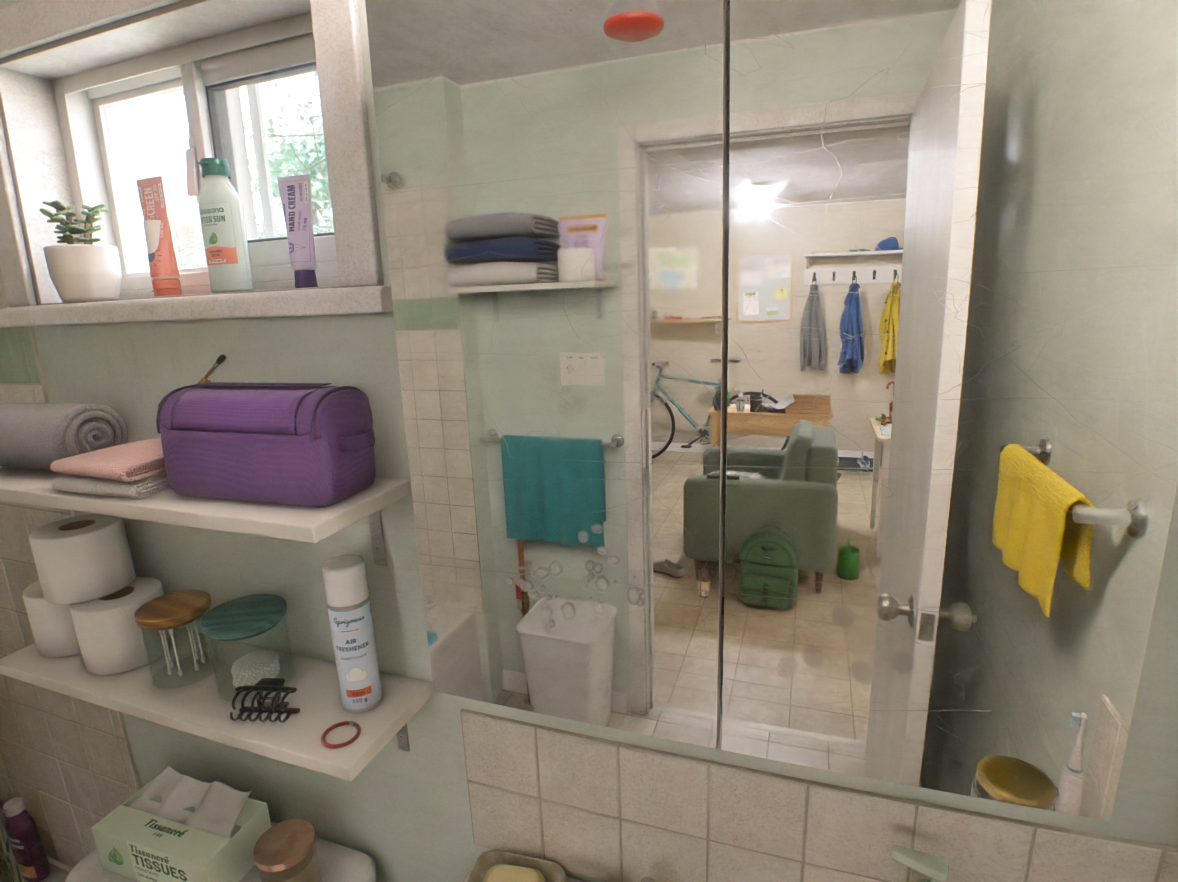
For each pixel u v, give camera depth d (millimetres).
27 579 1080
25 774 1251
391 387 734
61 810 1232
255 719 743
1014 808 600
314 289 711
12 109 864
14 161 871
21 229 891
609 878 782
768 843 693
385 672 840
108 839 867
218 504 680
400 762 870
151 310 798
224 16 744
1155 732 543
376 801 906
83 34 776
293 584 862
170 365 850
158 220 817
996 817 605
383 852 927
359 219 684
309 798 957
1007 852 605
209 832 866
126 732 1089
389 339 721
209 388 706
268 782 983
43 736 1187
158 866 845
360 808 922
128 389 889
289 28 759
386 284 706
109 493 710
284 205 753
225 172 771
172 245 833
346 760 675
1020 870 604
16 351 949
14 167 872
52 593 839
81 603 846
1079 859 583
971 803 613
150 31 771
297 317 758
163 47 822
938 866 575
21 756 1239
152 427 889
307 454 636
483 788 819
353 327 734
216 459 672
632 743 732
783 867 694
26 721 1197
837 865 671
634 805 743
